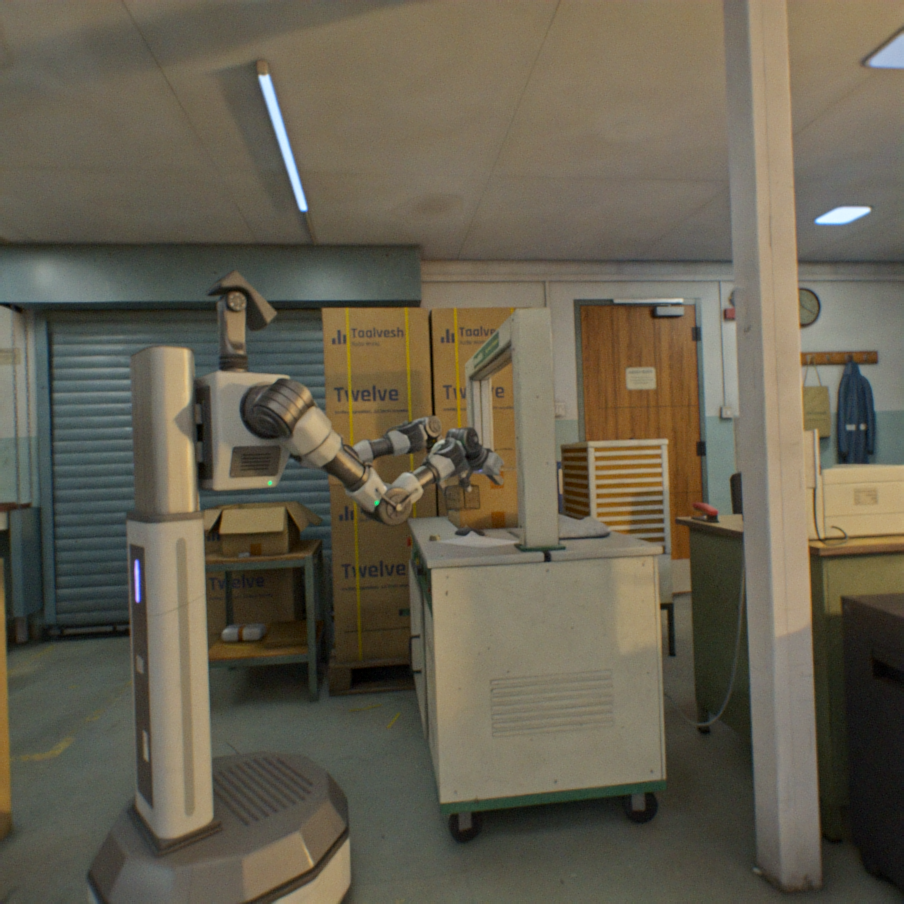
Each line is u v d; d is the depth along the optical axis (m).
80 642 3.637
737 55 1.457
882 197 3.303
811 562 1.603
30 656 3.399
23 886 1.520
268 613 3.270
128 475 3.797
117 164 2.634
